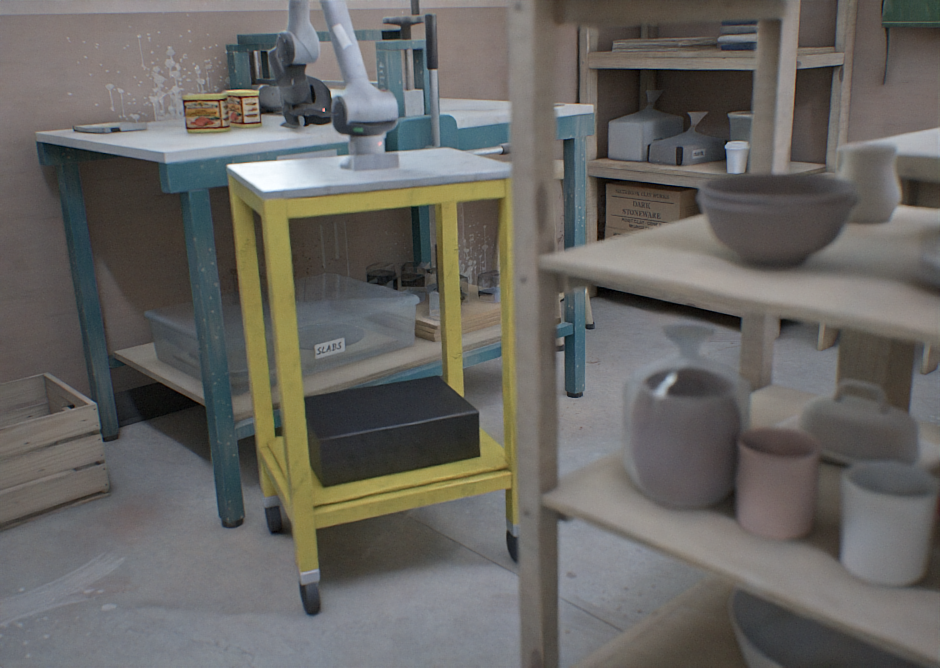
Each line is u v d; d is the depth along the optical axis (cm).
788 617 137.8
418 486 190.4
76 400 236.9
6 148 245.9
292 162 196.2
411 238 336.6
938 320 84.4
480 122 244.8
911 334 83.0
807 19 343.3
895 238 115.8
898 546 97.8
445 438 195.0
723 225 102.4
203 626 184.1
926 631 92.1
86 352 264.1
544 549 124.1
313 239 310.8
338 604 189.8
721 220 102.2
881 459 124.1
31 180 251.4
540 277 113.5
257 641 179.0
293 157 211.5
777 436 113.6
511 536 201.6
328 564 204.2
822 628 137.5
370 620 184.2
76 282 257.8
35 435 222.9
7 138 245.6
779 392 152.0
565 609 185.6
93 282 258.4
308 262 311.3
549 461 121.3
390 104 183.0
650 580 194.3
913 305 89.0
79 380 270.3
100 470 234.9
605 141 391.3
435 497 189.9
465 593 192.0
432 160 192.1
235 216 195.3
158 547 213.3
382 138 184.3
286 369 171.6
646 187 370.2
